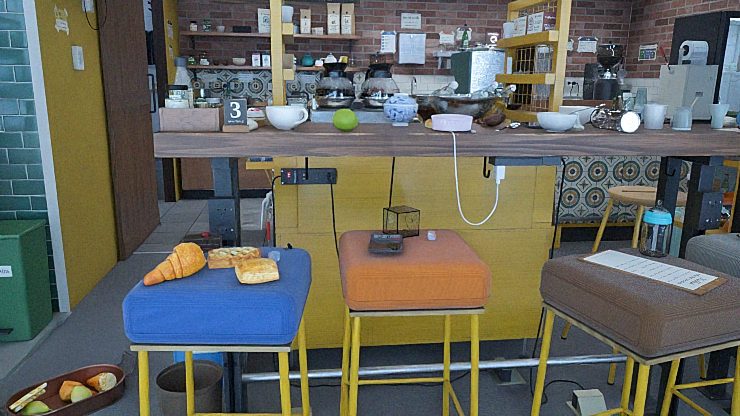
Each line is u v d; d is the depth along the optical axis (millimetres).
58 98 2795
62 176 2828
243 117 1526
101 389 2137
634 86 6239
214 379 1928
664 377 1994
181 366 1922
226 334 1205
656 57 5851
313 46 5918
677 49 4605
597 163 4183
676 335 1187
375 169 2160
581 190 4215
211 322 1200
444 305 1425
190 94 1595
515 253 2318
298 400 2136
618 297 1245
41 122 2674
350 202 2176
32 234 2574
